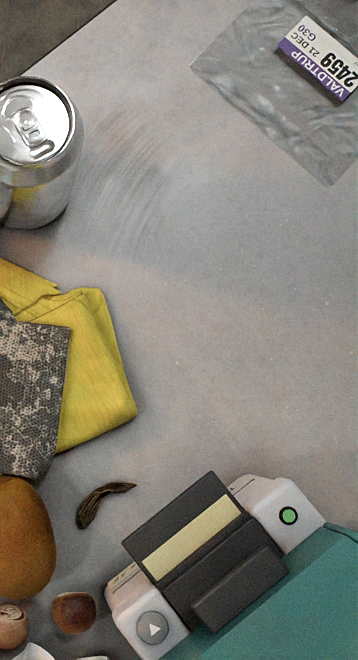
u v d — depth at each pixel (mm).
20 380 460
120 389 465
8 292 487
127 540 401
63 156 392
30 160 388
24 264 496
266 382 483
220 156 505
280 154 504
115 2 521
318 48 506
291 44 507
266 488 404
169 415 481
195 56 515
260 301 490
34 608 465
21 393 458
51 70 515
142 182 503
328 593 339
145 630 379
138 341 488
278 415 480
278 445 477
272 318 489
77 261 496
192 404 482
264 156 504
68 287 493
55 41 1477
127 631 383
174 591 385
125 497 474
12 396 458
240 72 513
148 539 400
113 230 498
